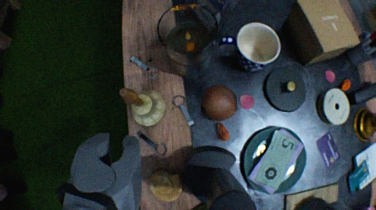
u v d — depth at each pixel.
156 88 0.486
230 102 0.401
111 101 1.439
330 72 0.467
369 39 0.383
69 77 1.486
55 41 1.556
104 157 0.243
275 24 0.496
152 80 0.489
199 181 0.377
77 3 1.612
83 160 0.193
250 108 0.466
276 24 0.496
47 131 1.422
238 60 0.439
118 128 1.398
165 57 0.496
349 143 0.435
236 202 0.200
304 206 0.404
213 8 0.422
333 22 0.370
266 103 0.466
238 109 0.467
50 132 1.423
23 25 1.652
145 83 0.489
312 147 0.442
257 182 0.419
